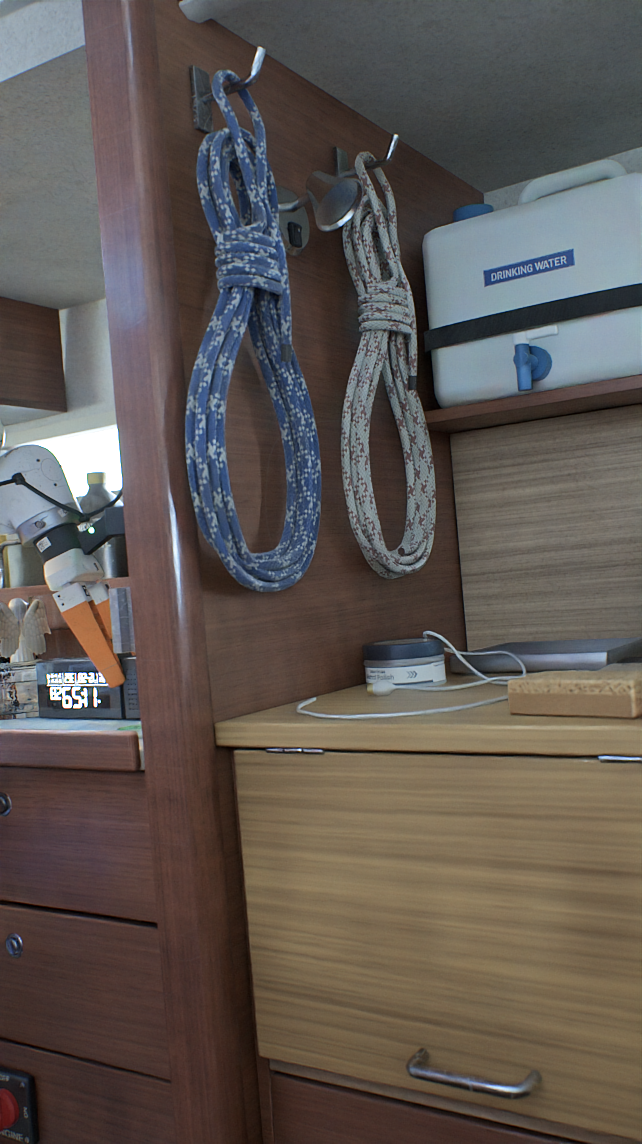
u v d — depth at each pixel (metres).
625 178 1.185
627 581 1.298
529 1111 0.806
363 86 1.207
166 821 0.924
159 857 0.930
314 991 0.911
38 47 1.105
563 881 0.783
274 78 1.124
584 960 0.777
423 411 1.368
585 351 1.213
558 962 0.788
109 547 1.851
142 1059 0.993
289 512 1.036
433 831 0.841
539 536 1.357
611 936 0.765
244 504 1.024
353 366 1.165
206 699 0.936
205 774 0.927
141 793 0.979
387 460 1.276
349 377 1.159
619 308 1.181
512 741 0.796
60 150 1.329
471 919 0.826
